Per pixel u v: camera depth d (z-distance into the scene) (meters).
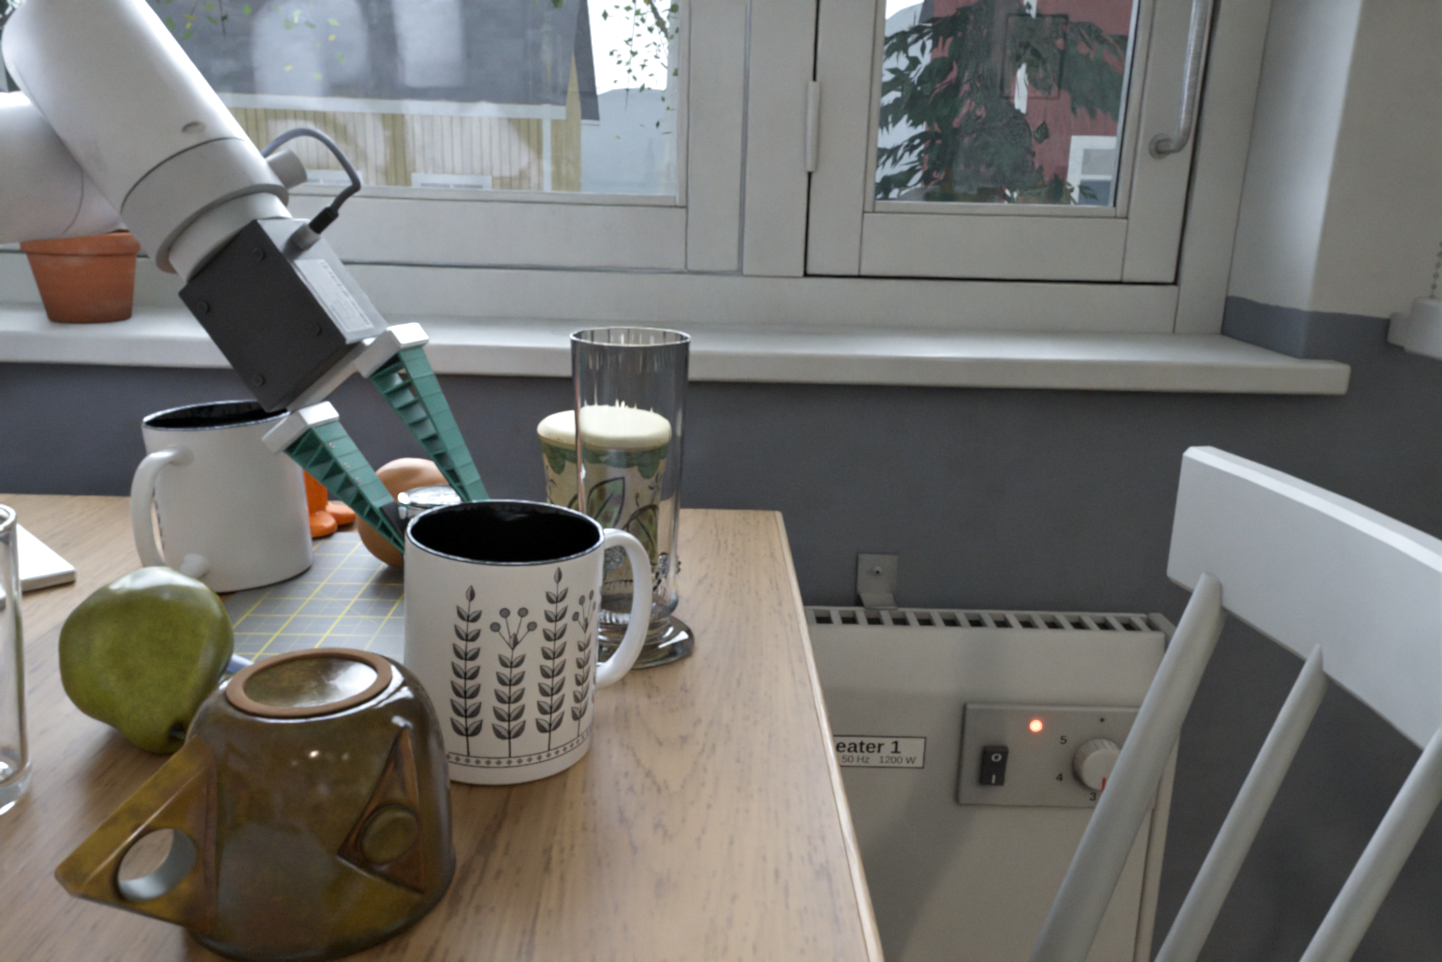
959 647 0.968
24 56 0.562
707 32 1.062
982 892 1.014
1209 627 0.593
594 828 0.441
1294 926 1.140
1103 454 1.012
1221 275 1.123
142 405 0.988
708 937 0.381
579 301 1.121
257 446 0.652
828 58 1.069
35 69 0.562
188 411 0.699
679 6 1.062
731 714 0.536
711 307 1.124
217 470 0.643
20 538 0.724
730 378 0.959
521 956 0.370
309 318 0.569
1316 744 1.089
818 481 1.014
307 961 0.361
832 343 1.010
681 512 0.846
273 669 0.393
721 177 1.096
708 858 0.424
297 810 0.351
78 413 0.989
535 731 0.466
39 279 0.978
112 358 0.947
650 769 0.485
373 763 0.362
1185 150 1.096
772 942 0.380
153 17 0.589
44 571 0.669
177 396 0.986
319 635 0.605
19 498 0.835
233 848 0.353
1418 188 0.956
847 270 1.121
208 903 0.360
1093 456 1.012
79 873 0.336
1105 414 1.002
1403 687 0.461
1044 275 1.125
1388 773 1.098
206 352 0.947
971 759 0.974
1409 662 0.457
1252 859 1.120
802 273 1.117
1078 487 1.019
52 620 0.623
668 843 0.433
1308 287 0.981
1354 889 0.453
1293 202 1.010
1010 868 1.008
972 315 1.130
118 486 1.006
